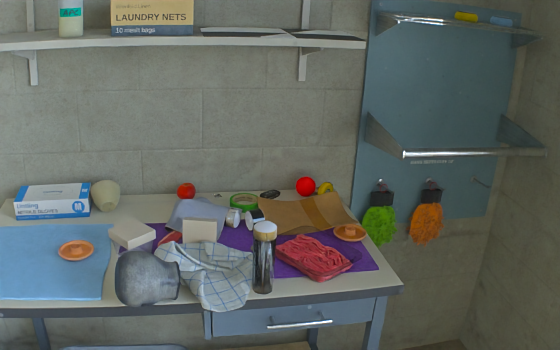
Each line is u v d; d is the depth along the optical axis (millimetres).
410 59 1692
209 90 1606
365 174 1826
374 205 1833
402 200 1906
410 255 2044
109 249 1335
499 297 2016
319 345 2130
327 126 1743
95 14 1431
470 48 1724
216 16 1519
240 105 1647
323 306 1286
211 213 1485
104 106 1548
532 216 1809
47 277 1185
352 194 1849
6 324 1766
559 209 1656
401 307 2149
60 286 1157
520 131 1746
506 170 1973
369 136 1729
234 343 2025
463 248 2099
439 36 1682
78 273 1217
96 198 1512
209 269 1283
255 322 1259
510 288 1941
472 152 1536
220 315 1227
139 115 1585
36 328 1723
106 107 1550
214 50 1559
